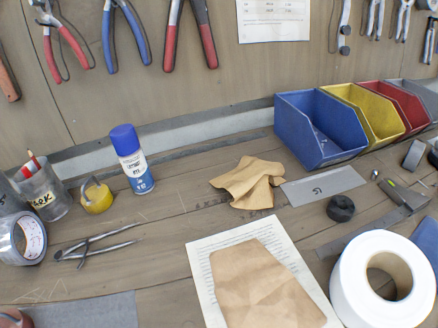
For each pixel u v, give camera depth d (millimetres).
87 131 518
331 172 475
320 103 579
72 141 518
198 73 519
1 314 196
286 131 556
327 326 234
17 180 395
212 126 656
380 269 280
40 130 470
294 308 237
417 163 410
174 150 630
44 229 394
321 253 324
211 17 446
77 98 462
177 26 438
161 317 275
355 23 527
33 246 371
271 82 585
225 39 485
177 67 496
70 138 512
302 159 505
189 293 304
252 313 246
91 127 515
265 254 321
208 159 574
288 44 529
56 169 580
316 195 428
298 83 607
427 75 734
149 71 482
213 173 526
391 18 534
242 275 295
